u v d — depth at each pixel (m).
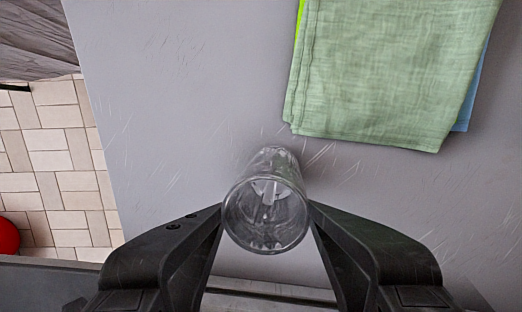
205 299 0.213
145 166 0.227
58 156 1.162
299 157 0.207
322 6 0.168
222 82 0.200
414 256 0.064
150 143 0.221
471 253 0.207
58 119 1.117
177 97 0.208
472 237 0.204
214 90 0.203
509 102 0.178
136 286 0.063
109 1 0.197
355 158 0.201
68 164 1.166
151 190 0.232
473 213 0.199
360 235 0.077
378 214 0.210
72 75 1.061
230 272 0.243
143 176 0.230
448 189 0.197
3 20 0.342
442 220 0.204
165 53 0.201
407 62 0.169
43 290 0.215
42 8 0.312
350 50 0.171
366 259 0.068
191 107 0.209
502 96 0.178
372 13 0.165
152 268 0.064
